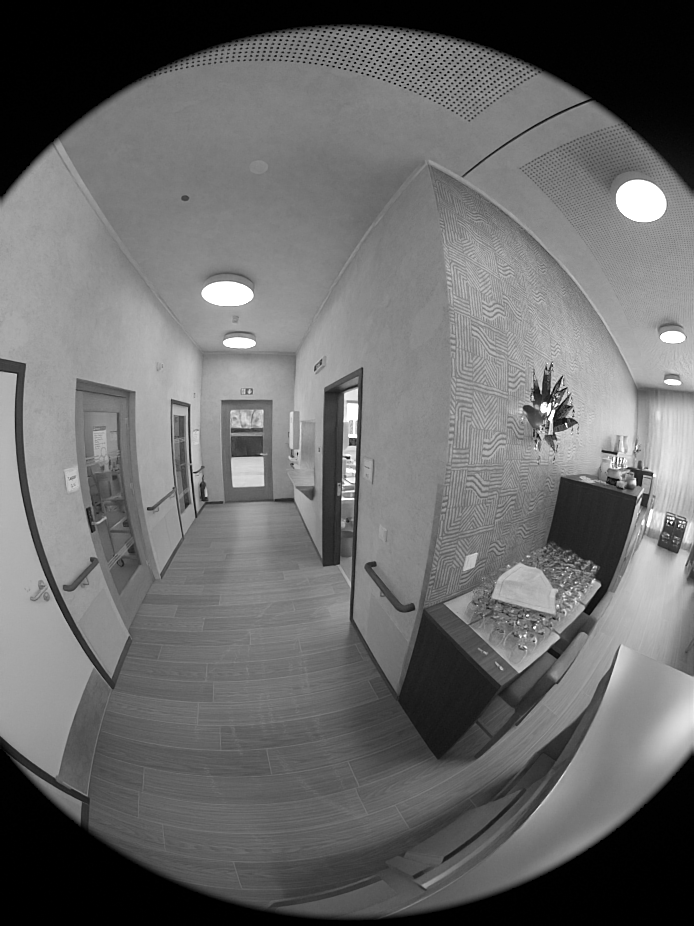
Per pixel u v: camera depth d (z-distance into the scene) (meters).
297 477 3.702
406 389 1.147
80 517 1.000
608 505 0.974
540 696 0.524
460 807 0.368
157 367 2.233
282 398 5.127
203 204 0.829
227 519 4.228
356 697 1.241
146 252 1.089
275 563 2.956
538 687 0.548
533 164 0.350
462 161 0.536
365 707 1.159
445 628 0.892
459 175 0.652
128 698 0.757
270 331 3.631
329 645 1.730
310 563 3.026
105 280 0.867
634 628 1.057
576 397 1.298
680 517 1.866
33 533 0.530
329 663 1.542
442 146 0.464
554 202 0.546
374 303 1.395
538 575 0.963
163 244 1.087
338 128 0.415
